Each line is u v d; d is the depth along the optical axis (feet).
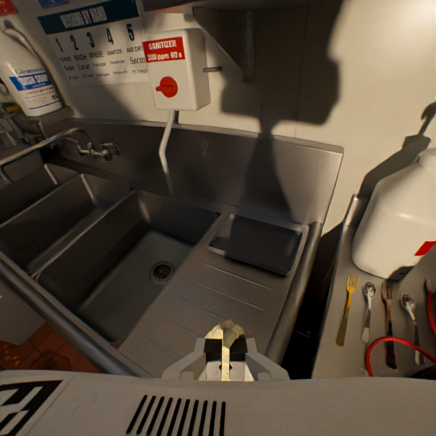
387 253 1.488
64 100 3.152
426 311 1.421
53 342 4.258
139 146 2.770
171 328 1.634
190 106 1.891
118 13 1.897
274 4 1.197
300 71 1.556
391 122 1.464
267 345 1.469
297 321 3.907
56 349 4.150
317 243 2.012
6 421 0.201
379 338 1.265
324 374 1.223
